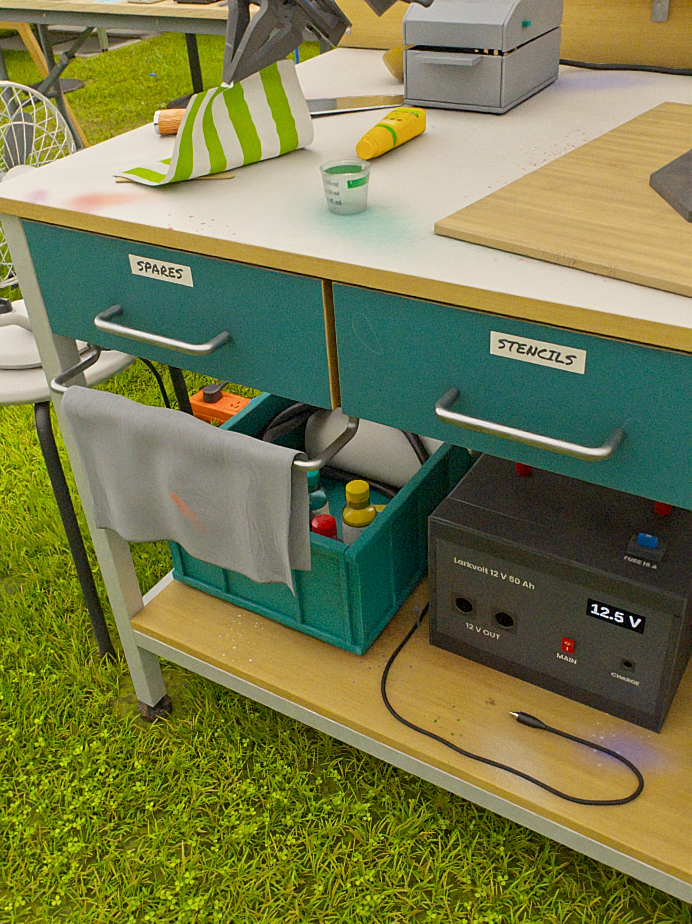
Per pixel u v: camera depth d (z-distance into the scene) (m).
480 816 1.153
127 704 1.332
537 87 1.039
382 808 1.170
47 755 1.257
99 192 0.852
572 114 0.972
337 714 1.047
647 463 0.648
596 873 1.083
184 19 1.856
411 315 0.688
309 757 1.214
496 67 0.955
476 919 1.047
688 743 0.987
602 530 0.973
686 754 0.976
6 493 1.769
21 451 1.877
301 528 0.871
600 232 0.681
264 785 1.208
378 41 1.277
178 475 0.876
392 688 1.072
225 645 1.143
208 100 0.824
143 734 1.286
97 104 4.246
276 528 0.851
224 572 1.168
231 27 0.834
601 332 0.609
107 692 1.353
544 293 0.625
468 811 1.159
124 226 0.794
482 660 1.087
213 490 0.872
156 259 0.800
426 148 0.905
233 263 0.755
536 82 1.032
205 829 1.160
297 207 0.789
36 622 1.451
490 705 1.043
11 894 1.104
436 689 1.067
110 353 1.256
